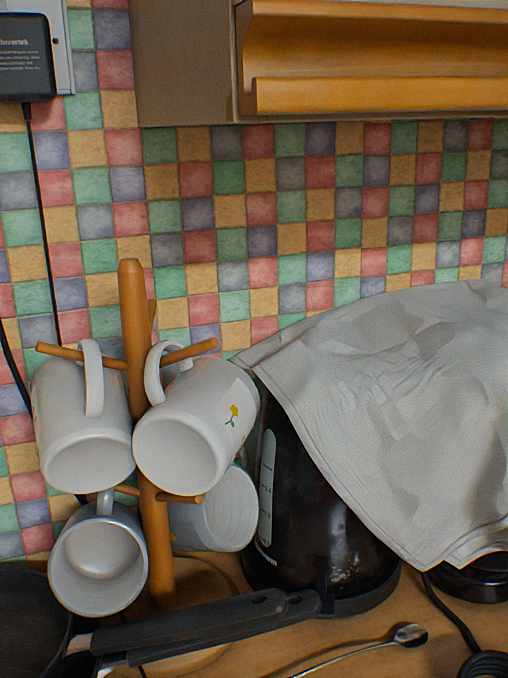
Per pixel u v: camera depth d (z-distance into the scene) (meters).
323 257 0.669
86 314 0.603
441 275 0.726
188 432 0.461
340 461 0.542
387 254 0.694
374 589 0.600
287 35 0.277
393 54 0.302
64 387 0.496
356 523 0.582
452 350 0.530
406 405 0.534
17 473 0.629
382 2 0.283
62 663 0.500
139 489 0.547
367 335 0.617
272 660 0.551
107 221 0.583
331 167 0.640
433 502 0.531
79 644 0.504
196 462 0.470
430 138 0.667
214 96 0.320
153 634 0.489
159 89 0.450
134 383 0.508
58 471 0.482
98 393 0.471
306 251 0.660
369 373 0.550
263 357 0.633
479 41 0.310
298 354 0.579
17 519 0.644
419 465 0.528
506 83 0.307
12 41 0.468
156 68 0.451
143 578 0.510
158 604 0.584
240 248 0.634
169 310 0.630
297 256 0.658
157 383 0.477
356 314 0.655
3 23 0.463
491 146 0.695
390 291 0.693
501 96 0.309
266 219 0.634
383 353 0.581
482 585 0.591
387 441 0.545
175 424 0.461
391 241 0.690
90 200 0.572
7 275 0.568
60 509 0.657
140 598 0.600
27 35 0.470
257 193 0.622
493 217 0.726
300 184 0.634
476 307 0.637
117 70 0.545
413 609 0.603
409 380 0.536
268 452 0.590
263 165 0.616
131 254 0.600
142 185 0.583
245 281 0.647
